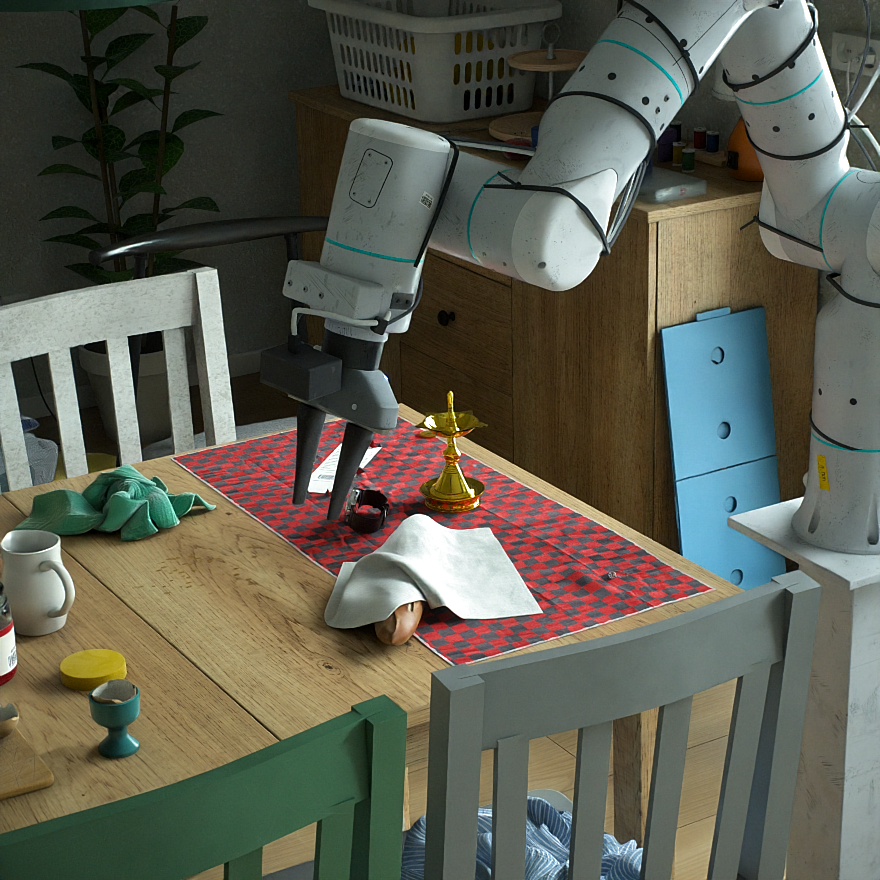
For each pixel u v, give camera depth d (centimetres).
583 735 188.3
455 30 433.8
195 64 459.3
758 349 395.4
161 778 198.3
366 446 202.4
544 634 225.2
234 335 538.1
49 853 158.2
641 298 383.0
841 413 235.2
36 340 290.3
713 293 388.9
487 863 216.5
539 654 183.8
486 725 182.5
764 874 209.8
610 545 247.2
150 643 225.6
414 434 283.8
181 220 520.4
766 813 206.0
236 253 531.3
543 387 418.4
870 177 229.8
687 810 334.0
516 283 419.1
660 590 235.1
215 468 273.5
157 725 208.2
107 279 490.8
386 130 193.8
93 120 500.3
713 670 192.9
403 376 468.3
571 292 402.6
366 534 251.9
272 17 517.2
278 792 169.0
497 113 453.4
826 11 387.3
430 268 447.8
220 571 243.0
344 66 470.9
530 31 449.6
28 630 227.2
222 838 166.3
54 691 215.6
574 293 401.7
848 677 245.0
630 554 244.6
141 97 476.2
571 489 417.2
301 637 226.1
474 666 181.9
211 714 210.1
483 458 275.1
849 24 382.7
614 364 394.9
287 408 517.2
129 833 161.2
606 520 254.6
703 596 233.6
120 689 203.8
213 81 513.9
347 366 200.0
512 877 191.5
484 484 266.1
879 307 229.0
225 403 306.2
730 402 393.5
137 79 503.1
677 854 321.9
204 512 259.9
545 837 221.8
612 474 403.3
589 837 194.5
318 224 367.7
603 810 193.9
